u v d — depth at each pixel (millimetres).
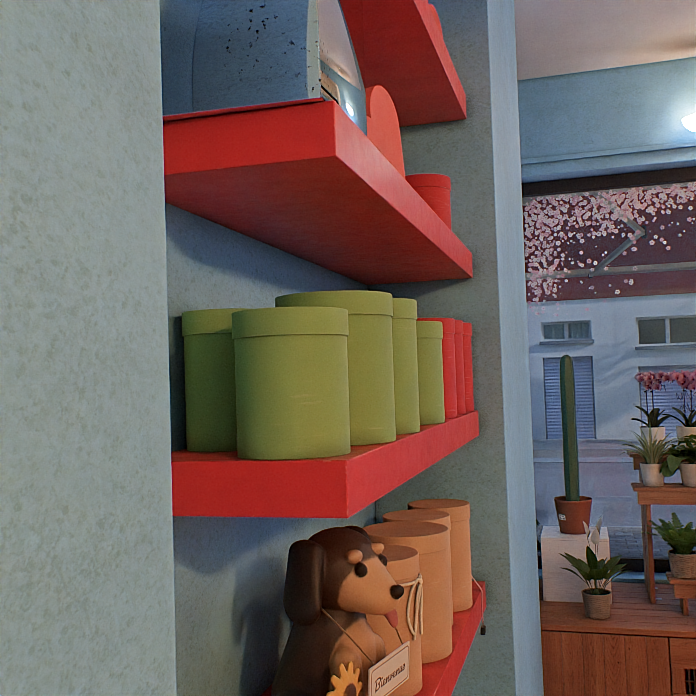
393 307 1393
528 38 4480
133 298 637
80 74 582
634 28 4402
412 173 2348
